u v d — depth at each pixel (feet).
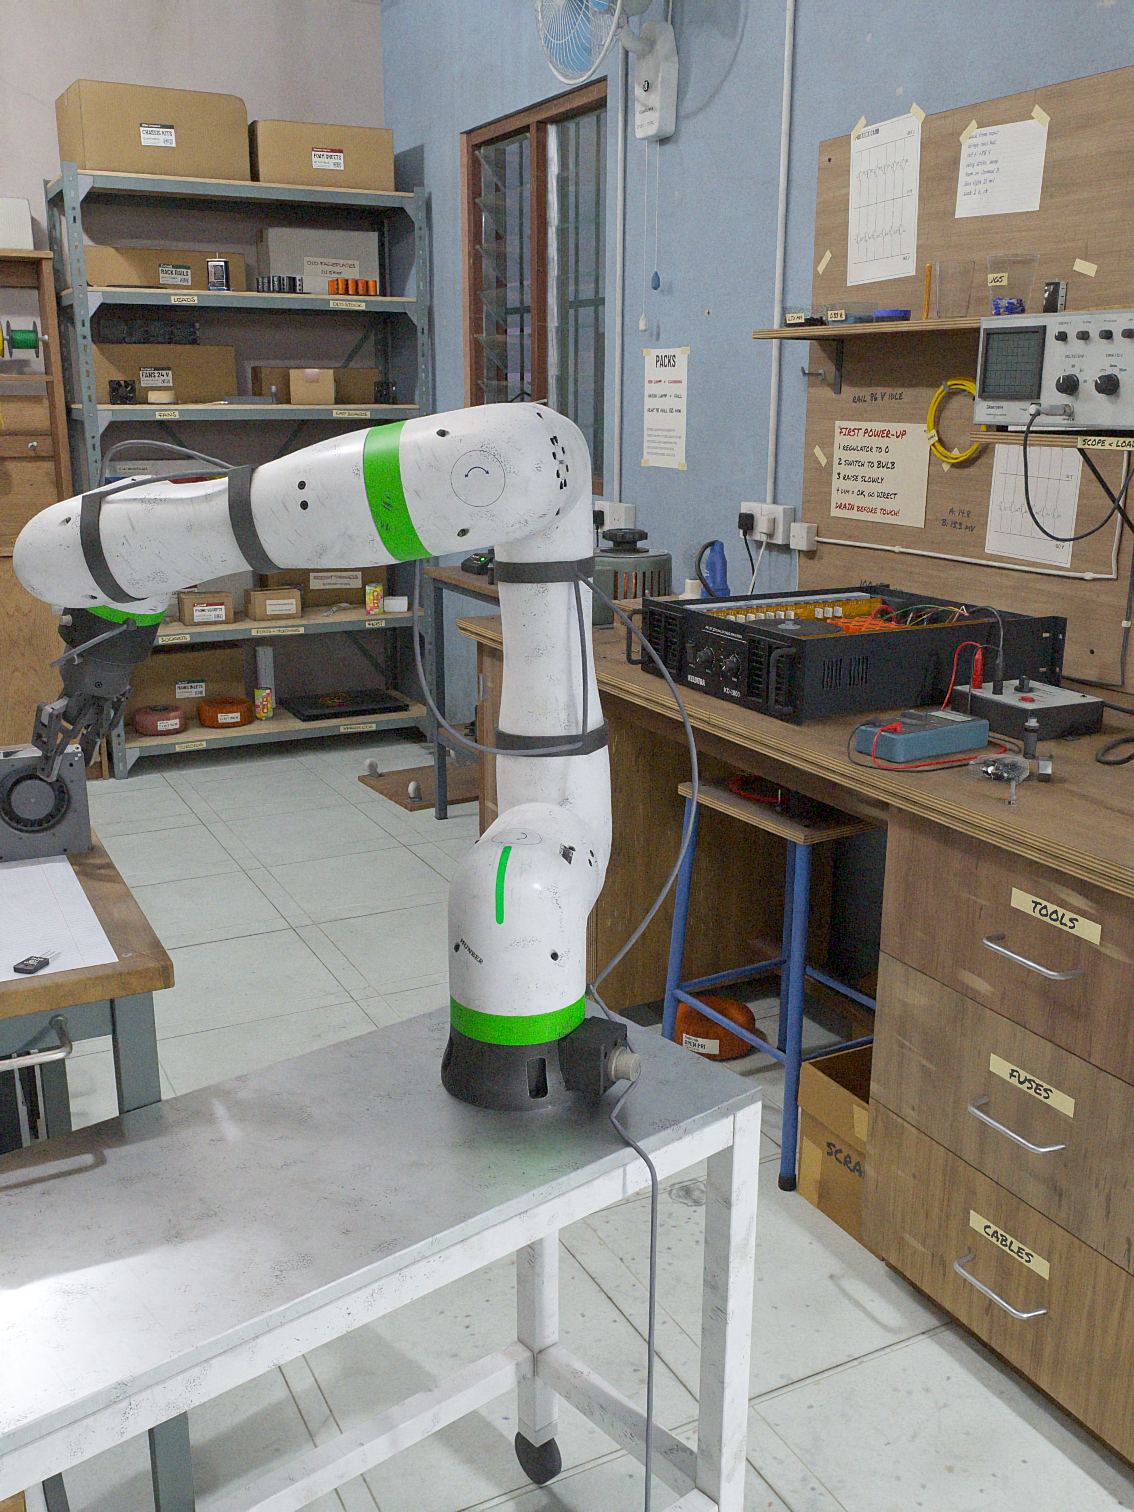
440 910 12.293
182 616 16.572
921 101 9.133
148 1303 3.446
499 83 14.518
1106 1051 5.551
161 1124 4.281
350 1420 6.222
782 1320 6.903
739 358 11.292
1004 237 8.557
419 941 11.604
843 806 6.967
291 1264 3.601
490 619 10.671
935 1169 6.585
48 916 4.655
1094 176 7.909
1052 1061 5.822
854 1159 7.472
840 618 8.910
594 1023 4.464
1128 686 8.122
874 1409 6.304
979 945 6.133
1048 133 8.162
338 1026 10.055
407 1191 3.930
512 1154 4.122
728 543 11.750
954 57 8.830
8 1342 3.303
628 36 11.455
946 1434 6.155
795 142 10.334
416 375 17.520
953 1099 6.410
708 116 11.276
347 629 17.192
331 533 4.064
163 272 16.242
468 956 4.319
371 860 13.584
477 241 15.769
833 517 10.362
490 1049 4.362
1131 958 5.382
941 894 6.316
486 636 10.260
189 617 16.466
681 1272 7.275
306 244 16.724
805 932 7.724
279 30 16.646
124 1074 4.378
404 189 17.147
